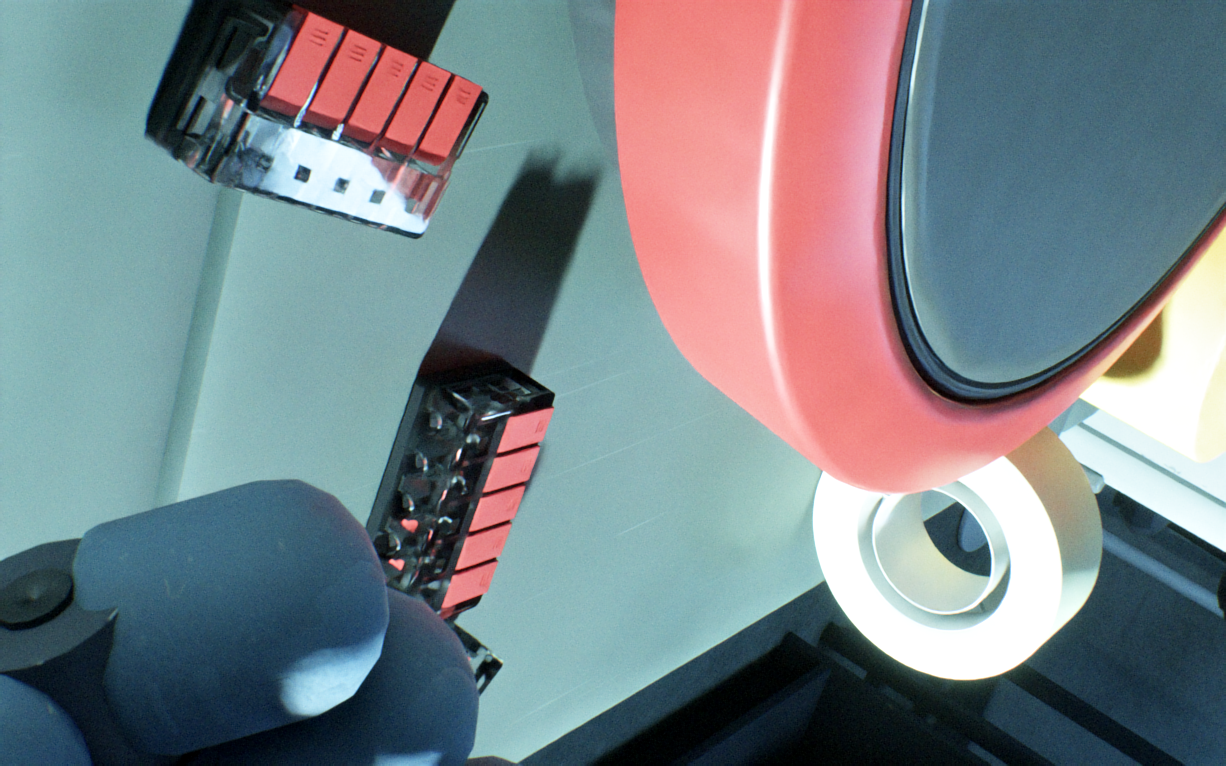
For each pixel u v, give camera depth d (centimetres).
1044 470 33.7
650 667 33.7
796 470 34.8
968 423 24.9
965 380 24.4
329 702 10.7
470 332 23.1
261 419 20.5
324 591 10.4
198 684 10.2
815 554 38.1
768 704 276.6
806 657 293.5
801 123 17.0
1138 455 64.9
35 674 9.9
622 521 29.6
